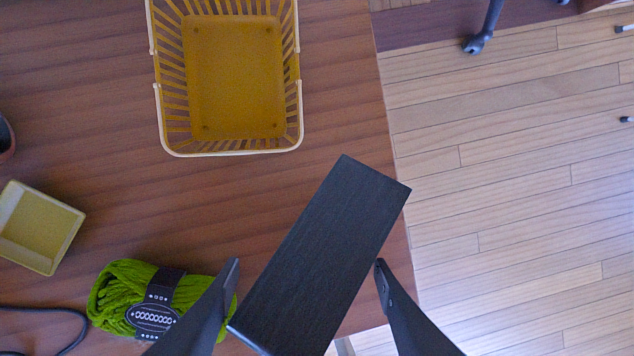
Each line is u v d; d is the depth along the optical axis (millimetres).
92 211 398
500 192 1309
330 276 142
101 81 381
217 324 125
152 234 412
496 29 1216
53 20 366
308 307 137
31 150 380
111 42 377
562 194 1351
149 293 364
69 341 414
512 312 1391
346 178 164
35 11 363
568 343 1454
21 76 369
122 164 396
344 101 424
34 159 382
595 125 1331
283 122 410
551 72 1273
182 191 410
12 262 393
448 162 1261
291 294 139
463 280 1337
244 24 391
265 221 430
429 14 1173
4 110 371
